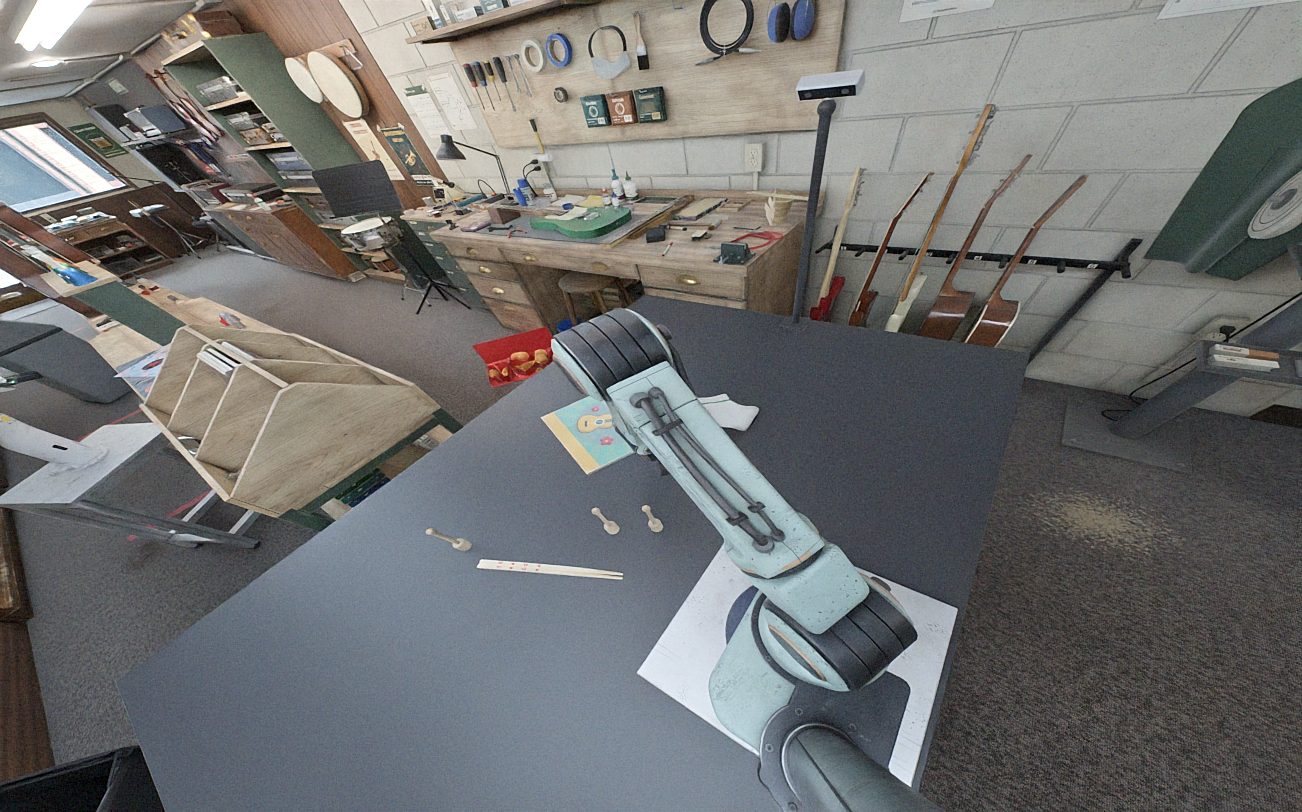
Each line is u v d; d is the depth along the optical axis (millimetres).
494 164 2382
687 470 252
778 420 808
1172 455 1445
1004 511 1400
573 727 492
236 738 540
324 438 993
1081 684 1042
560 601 608
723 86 1453
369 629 621
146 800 964
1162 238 1232
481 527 728
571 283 2011
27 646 1586
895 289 1792
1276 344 1086
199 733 551
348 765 499
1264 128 984
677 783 442
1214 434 1490
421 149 2594
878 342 938
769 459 741
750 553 250
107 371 2959
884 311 1908
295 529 1831
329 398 963
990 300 1424
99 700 1398
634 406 247
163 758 535
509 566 656
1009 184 1189
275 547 1772
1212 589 1147
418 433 1196
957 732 1012
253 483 915
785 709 329
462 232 2077
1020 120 1179
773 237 1421
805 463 723
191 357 1306
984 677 1082
